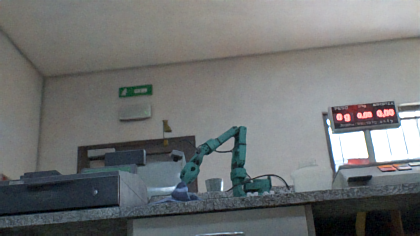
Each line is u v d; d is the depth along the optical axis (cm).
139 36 403.3
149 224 134.8
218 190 206.3
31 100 425.2
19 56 410.5
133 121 429.0
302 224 130.3
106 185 142.7
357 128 176.8
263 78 430.9
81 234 153.3
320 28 408.2
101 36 400.1
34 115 428.2
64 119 437.2
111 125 429.8
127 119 428.1
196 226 133.2
